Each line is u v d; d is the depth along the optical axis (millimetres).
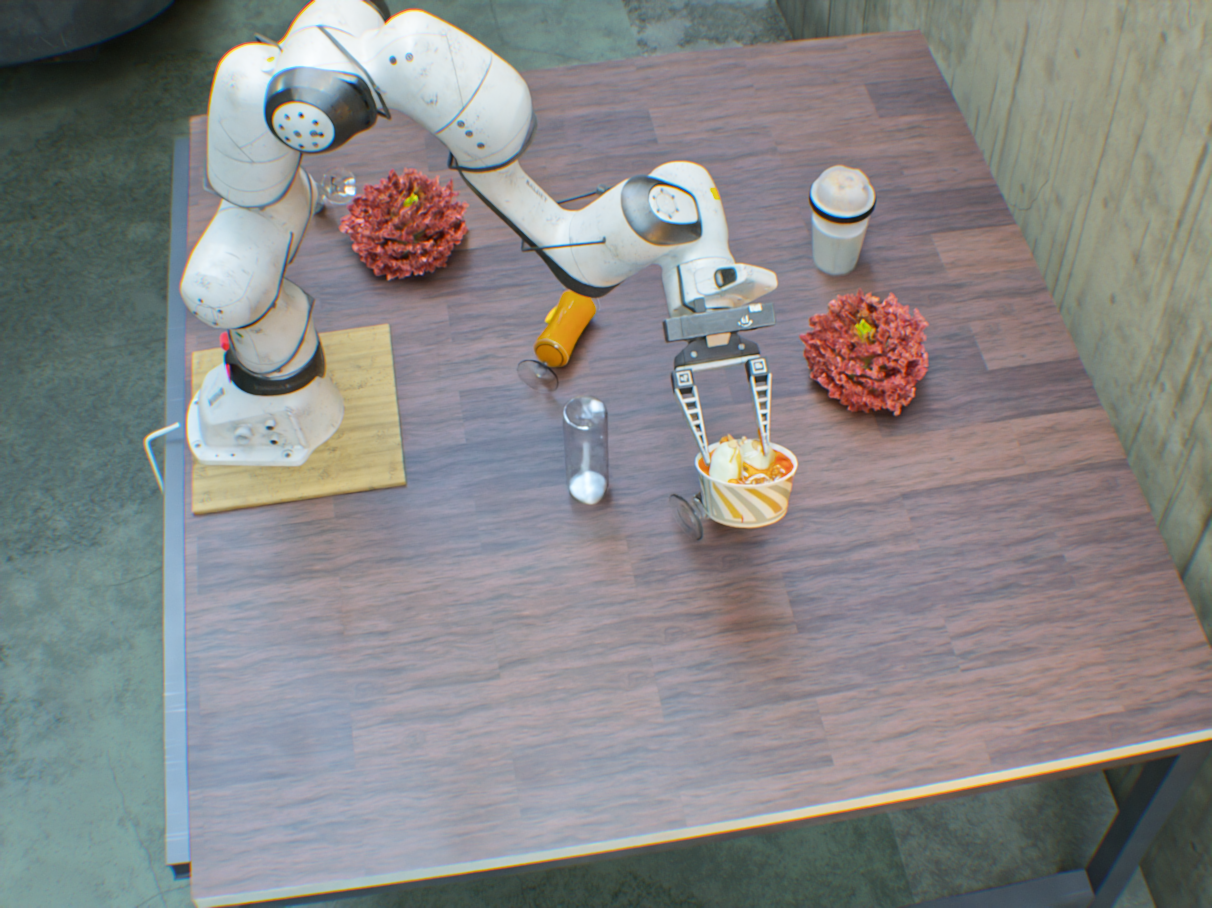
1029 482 2116
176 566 2065
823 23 3670
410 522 2099
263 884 1780
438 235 2359
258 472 2146
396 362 2277
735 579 2031
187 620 2008
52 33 3457
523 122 1694
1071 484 2112
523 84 1694
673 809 1831
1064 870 2558
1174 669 1926
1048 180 2529
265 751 1889
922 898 2539
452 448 2175
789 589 2019
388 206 2320
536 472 2146
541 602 2016
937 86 2647
